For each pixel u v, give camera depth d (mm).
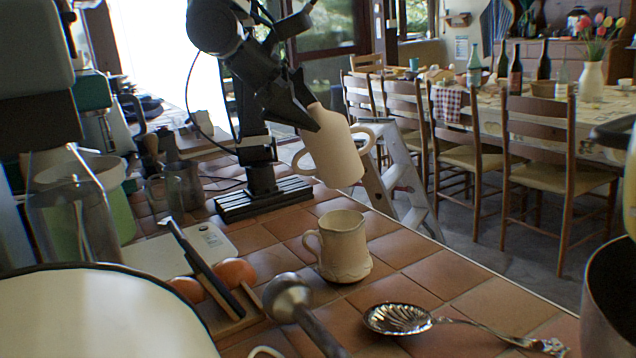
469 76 2709
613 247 336
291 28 557
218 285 538
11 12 382
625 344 237
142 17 3773
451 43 5627
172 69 3968
